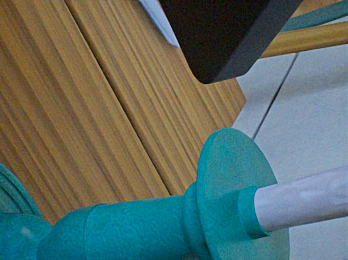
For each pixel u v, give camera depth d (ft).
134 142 1.309
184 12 0.315
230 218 0.671
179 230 0.708
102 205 0.780
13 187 0.992
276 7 0.266
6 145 1.042
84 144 1.190
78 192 1.147
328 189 0.647
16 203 0.987
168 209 0.721
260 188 0.697
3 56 1.084
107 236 0.740
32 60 1.136
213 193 0.657
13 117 1.069
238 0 0.276
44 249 0.795
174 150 1.414
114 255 0.737
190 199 0.701
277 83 3.422
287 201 0.666
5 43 1.095
